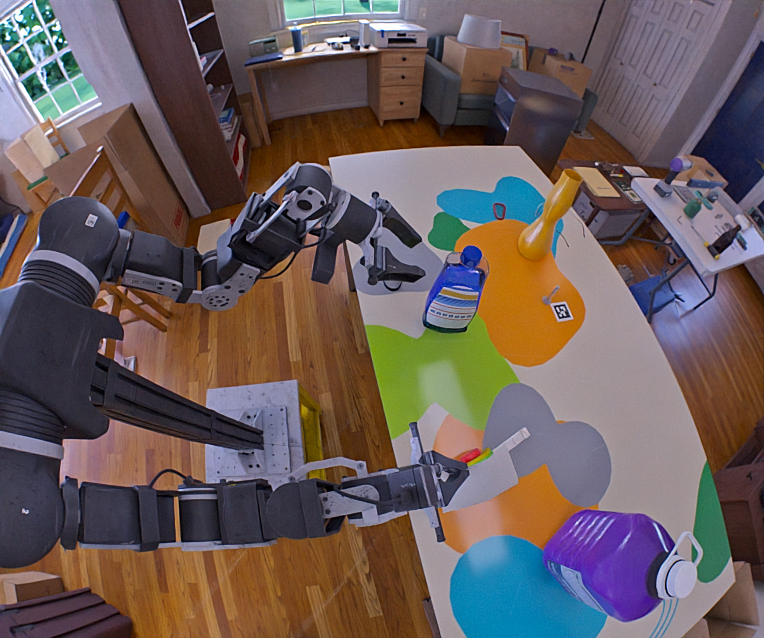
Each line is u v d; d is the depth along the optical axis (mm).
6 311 142
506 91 1818
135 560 882
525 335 635
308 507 274
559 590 371
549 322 652
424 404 560
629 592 217
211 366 1397
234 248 365
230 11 1639
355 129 2535
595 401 556
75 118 1756
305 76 2387
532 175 946
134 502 214
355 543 1032
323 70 2378
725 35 1065
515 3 1952
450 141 2456
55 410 177
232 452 771
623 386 570
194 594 851
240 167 1981
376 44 1887
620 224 1793
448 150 996
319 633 822
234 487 290
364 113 2723
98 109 1833
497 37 1764
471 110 2247
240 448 692
